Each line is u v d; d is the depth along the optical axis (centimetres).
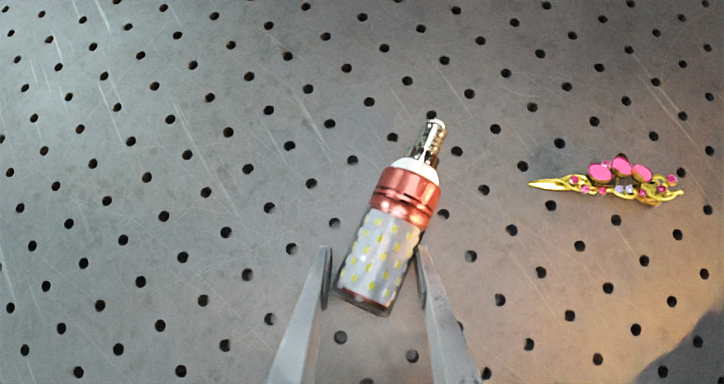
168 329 20.6
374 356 20.1
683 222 21.5
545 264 21.1
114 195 22.5
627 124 23.1
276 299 20.9
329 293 20.9
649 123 23.1
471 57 24.3
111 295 21.1
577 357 19.9
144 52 25.0
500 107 23.5
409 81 24.6
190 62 24.7
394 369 19.9
